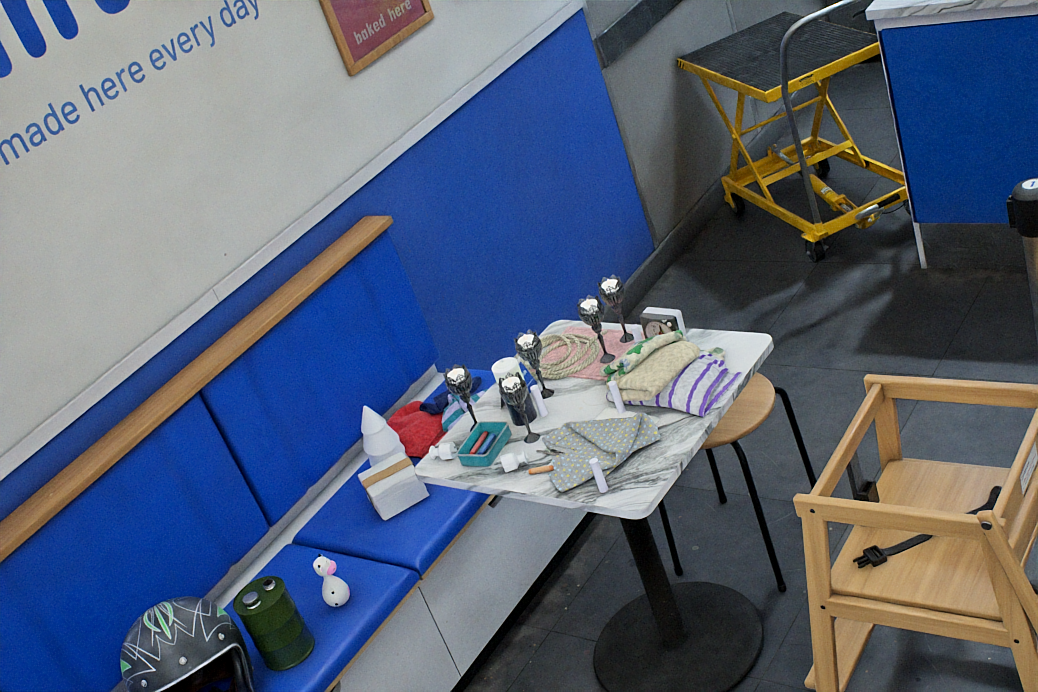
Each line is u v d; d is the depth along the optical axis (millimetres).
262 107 3274
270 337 3229
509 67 4045
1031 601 2194
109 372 2954
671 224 4859
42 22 2783
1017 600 2218
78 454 2914
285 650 2819
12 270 2761
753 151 5307
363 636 2896
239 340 3156
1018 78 3747
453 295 3898
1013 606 2229
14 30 2733
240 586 3225
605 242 4520
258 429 3214
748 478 3093
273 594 2803
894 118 4030
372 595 2972
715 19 5027
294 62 3349
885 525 2292
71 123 2851
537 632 3402
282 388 3266
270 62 3286
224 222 3201
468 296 3953
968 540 2454
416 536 3109
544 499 2618
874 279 4329
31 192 2786
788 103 4128
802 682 2985
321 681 2803
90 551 2853
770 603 3227
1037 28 3635
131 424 2960
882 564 2471
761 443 3778
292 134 3358
